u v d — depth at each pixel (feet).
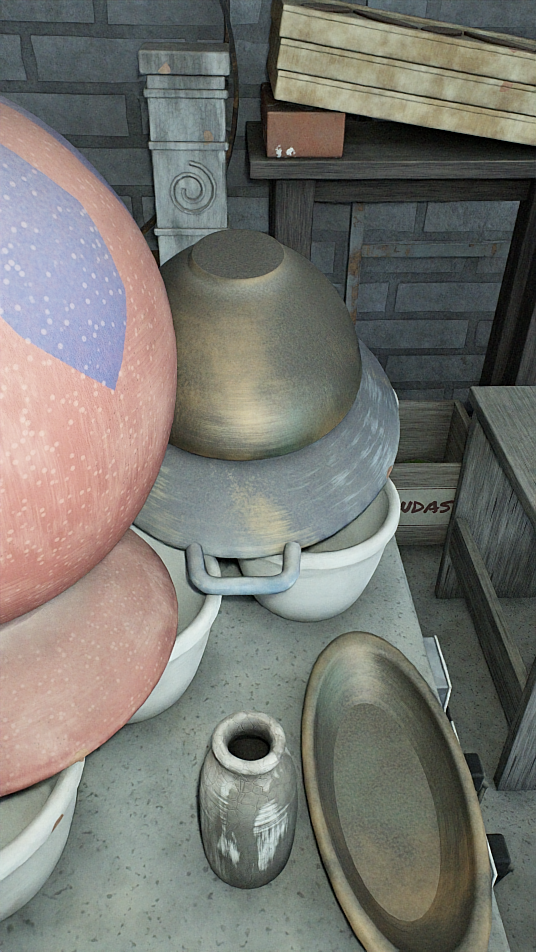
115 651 1.797
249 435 2.279
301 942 1.811
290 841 1.845
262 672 2.438
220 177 3.846
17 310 1.120
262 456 2.307
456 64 3.311
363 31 3.221
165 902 1.878
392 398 2.895
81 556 1.415
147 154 4.944
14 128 1.240
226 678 2.417
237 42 4.588
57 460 1.213
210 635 2.559
